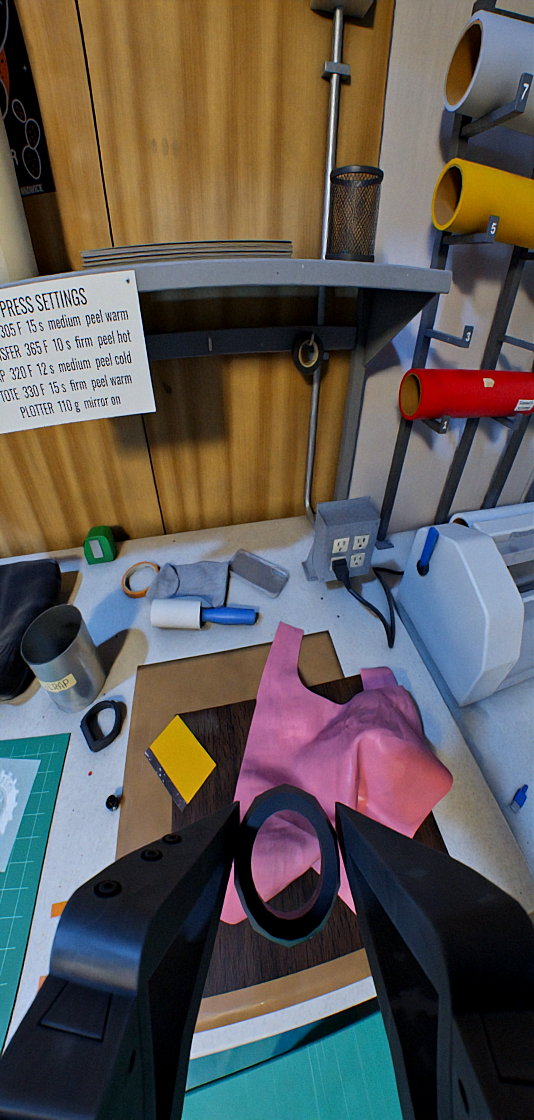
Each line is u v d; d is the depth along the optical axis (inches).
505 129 20.31
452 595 22.28
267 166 19.14
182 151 17.87
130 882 2.27
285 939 3.13
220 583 26.42
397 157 20.68
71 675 17.36
